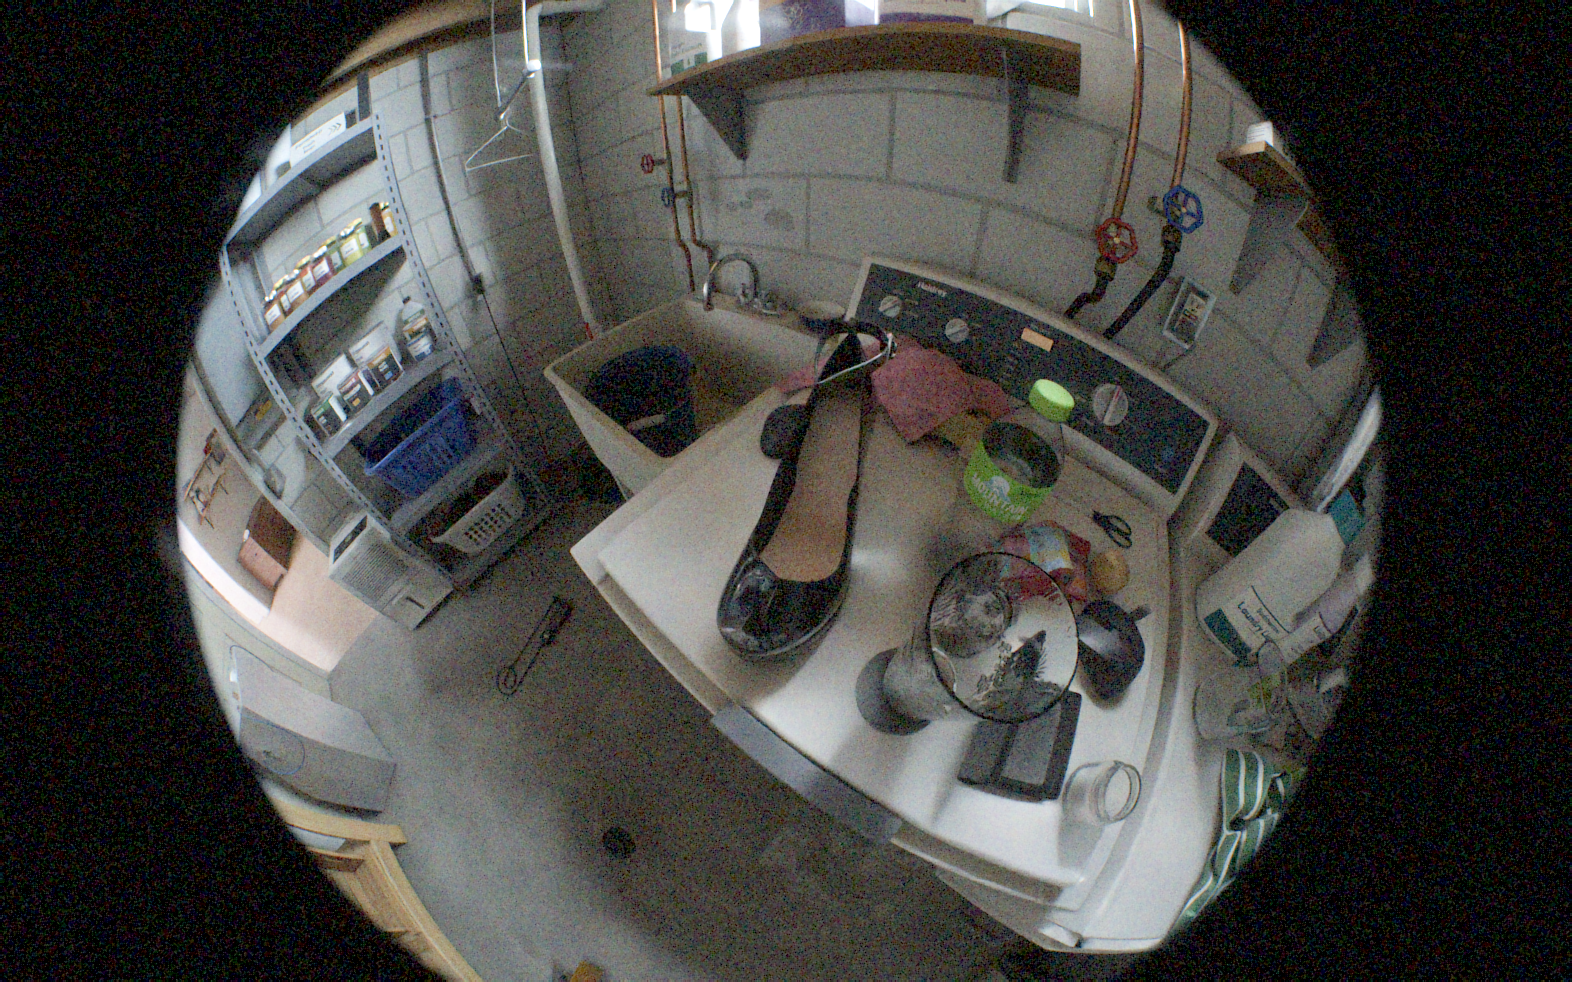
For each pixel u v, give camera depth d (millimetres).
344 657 801
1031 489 189
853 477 292
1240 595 171
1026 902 142
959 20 165
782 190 683
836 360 294
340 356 532
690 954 378
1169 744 156
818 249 746
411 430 954
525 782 727
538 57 391
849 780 200
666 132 646
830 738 223
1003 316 449
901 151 471
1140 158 203
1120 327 368
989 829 154
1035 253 449
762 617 221
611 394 896
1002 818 158
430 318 877
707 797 788
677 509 372
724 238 892
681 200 878
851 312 599
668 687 1031
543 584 1268
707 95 482
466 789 636
